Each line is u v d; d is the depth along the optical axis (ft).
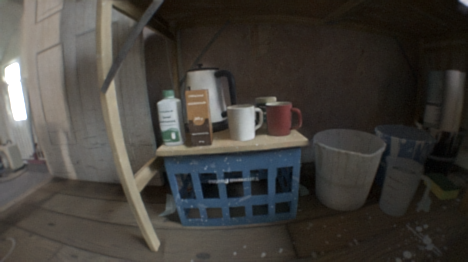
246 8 2.153
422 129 2.138
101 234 1.388
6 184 1.738
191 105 1.386
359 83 2.946
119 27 1.861
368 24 2.501
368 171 1.602
